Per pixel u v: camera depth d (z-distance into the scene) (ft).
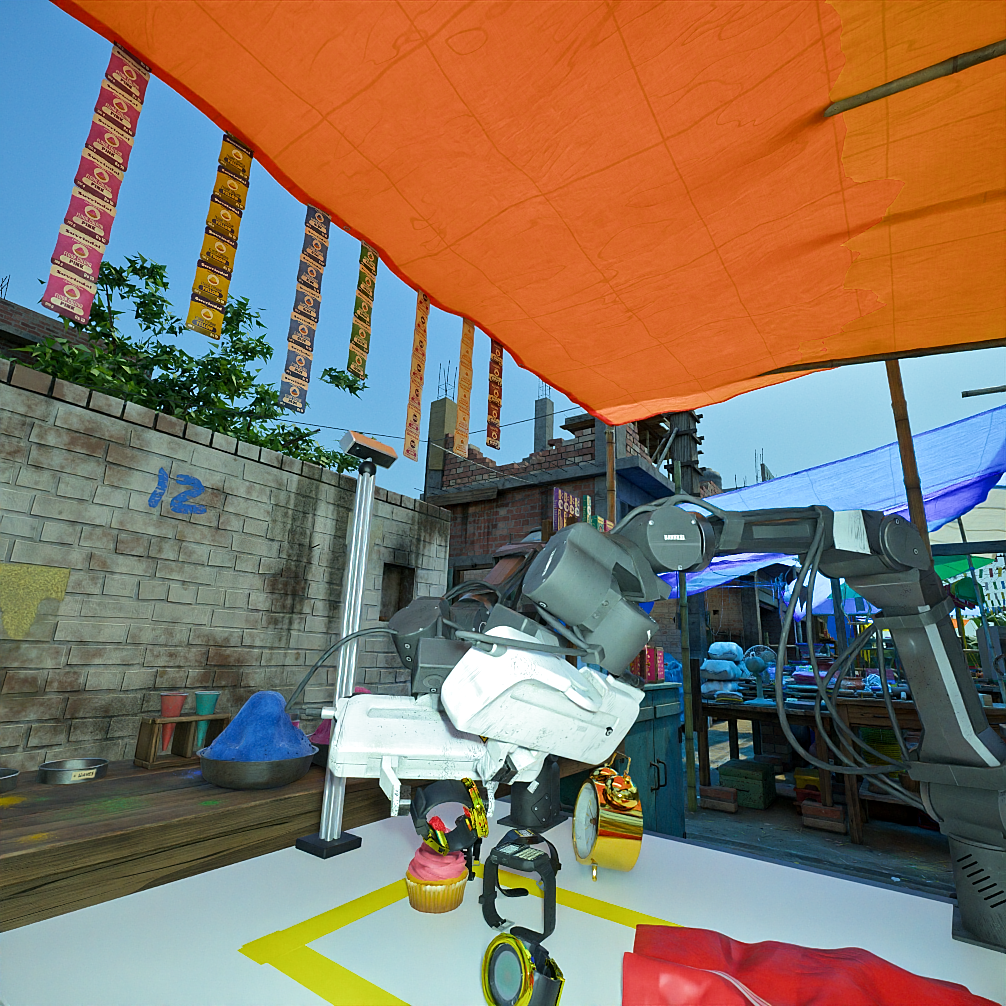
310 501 9.700
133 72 4.066
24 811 2.573
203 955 1.514
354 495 10.522
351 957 1.532
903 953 1.664
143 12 3.748
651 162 4.540
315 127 4.524
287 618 9.083
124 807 2.690
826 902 1.996
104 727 6.854
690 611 27.732
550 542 1.520
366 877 2.062
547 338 7.388
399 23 3.702
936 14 3.573
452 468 26.401
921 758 1.965
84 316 3.638
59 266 3.557
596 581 1.393
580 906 1.890
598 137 4.413
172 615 7.657
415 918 1.765
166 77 4.252
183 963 1.474
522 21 3.584
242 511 8.661
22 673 6.285
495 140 4.359
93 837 2.292
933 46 3.759
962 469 12.972
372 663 10.414
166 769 3.494
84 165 3.731
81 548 6.891
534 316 6.808
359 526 2.655
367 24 3.730
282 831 2.994
